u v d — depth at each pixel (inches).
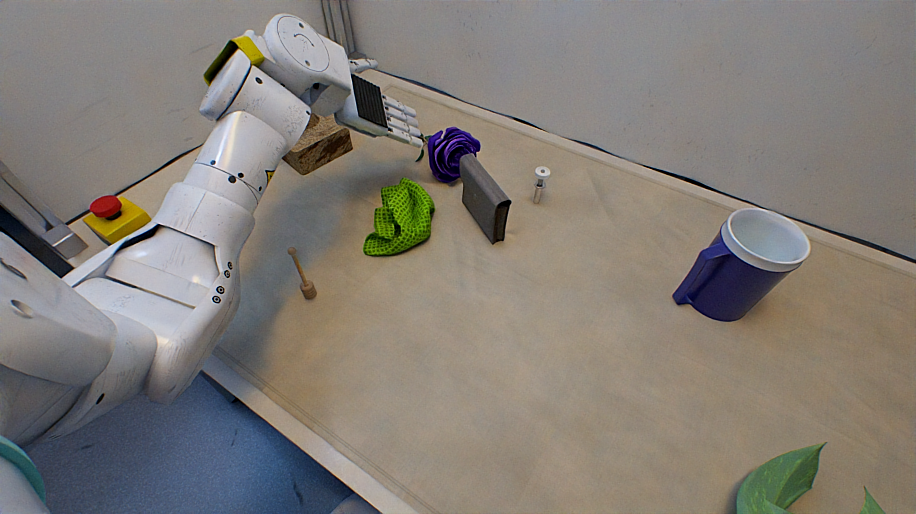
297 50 19.77
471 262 27.52
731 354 23.60
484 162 33.88
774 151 28.24
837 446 20.60
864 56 22.87
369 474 19.67
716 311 24.44
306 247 28.21
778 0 23.39
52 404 6.94
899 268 27.54
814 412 21.62
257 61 18.80
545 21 30.91
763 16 24.17
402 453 20.25
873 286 26.57
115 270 16.15
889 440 20.79
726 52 26.19
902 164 25.07
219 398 50.38
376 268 27.16
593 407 21.69
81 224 29.41
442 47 37.29
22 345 5.74
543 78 33.83
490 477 19.63
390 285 26.34
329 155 33.26
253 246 28.23
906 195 26.07
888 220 27.49
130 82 29.17
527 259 27.71
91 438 47.45
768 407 21.76
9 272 6.70
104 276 16.07
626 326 24.65
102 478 44.94
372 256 27.77
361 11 39.13
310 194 31.41
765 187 30.02
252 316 24.88
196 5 30.49
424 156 34.29
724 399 22.00
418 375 22.69
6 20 22.92
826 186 27.92
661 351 23.68
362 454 20.21
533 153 34.64
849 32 22.57
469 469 19.83
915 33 21.27
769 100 26.58
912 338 24.31
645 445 20.56
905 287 26.54
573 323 24.75
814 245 28.66
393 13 37.65
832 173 27.23
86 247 28.01
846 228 29.05
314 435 20.77
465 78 37.72
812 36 23.52
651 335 24.30
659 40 27.51
